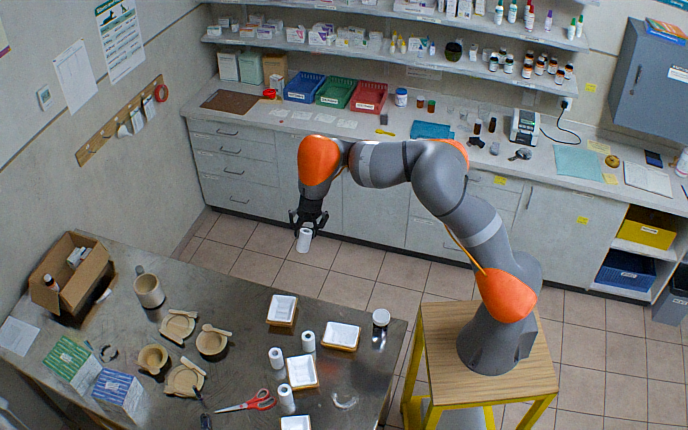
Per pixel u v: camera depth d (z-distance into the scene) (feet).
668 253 8.352
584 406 7.974
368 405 5.240
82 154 7.095
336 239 11.083
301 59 9.966
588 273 9.152
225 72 10.188
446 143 4.418
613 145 8.671
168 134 9.432
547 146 8.589
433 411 5.239
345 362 5.639
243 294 6.351
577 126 8.883
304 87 10.019
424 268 10.472
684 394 7.836
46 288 5.819
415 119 9.153
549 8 7.623
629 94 7.214
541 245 9.094
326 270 10.475
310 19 9.279
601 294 9.662
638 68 6.855
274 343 5.828
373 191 9.550
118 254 6.840
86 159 7.214
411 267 10.498
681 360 8.403
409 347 9.111
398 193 9.388
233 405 5.233
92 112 7.159
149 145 8.900
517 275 4.458
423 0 8.170
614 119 7.620
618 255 10.036
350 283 10.222
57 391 5.217
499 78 8.025
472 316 5.939
